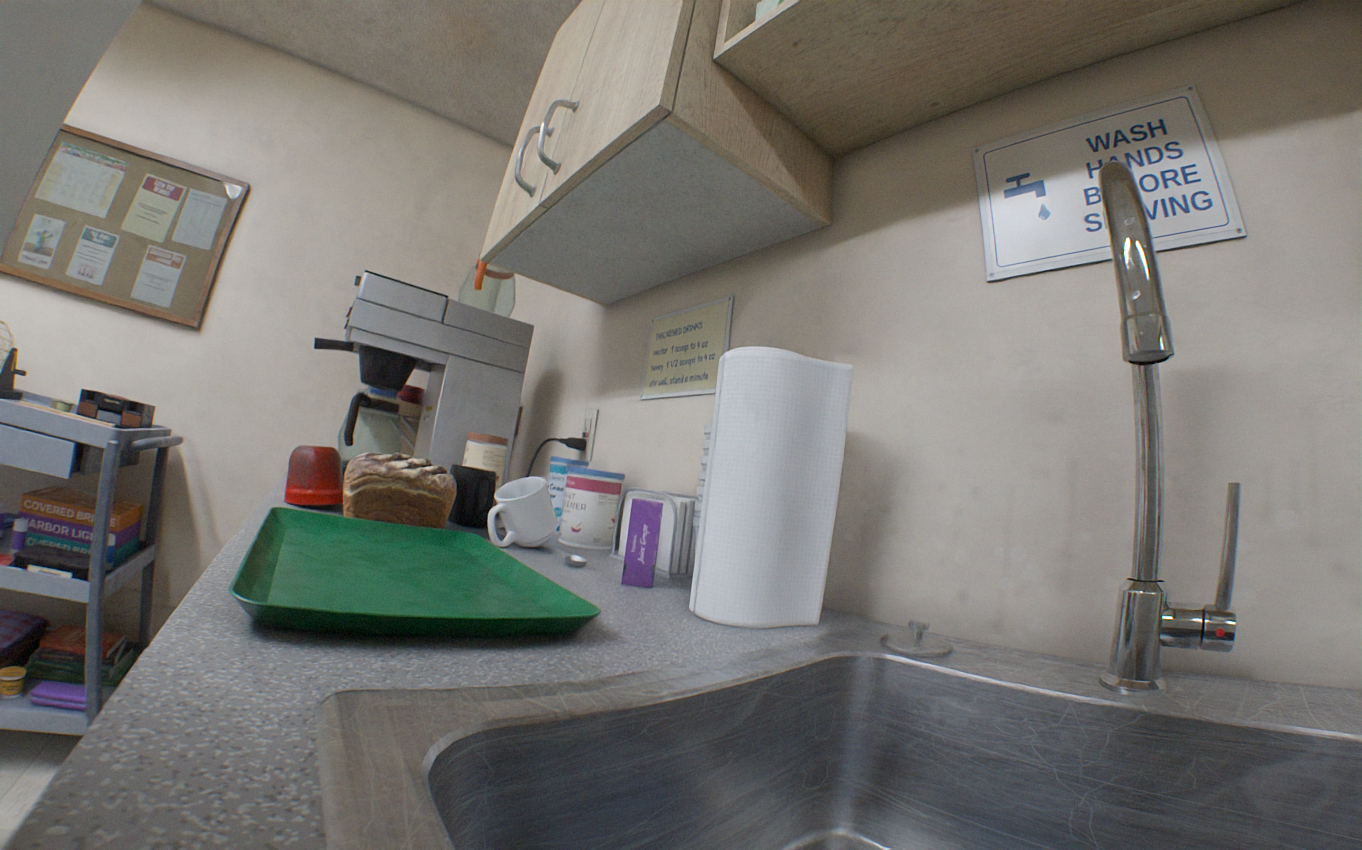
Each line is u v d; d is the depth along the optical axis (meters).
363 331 0.929
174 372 1.158
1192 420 0.314
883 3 0.433
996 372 0.473
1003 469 0.445
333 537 0.468
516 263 0.974
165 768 0.088
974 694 0.307
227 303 1.291
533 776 0.202
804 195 0.656
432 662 0.249
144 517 1.044
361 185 1.622
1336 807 0.108
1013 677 0.303
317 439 1.481
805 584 0.474
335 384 1.539
